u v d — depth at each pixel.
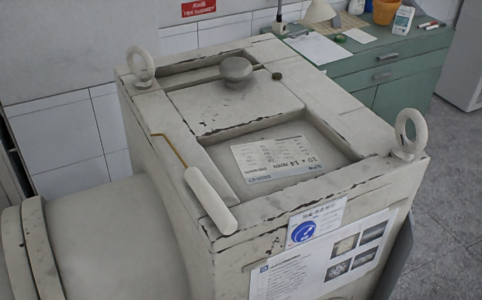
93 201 0.858
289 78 0.935
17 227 0.789
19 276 0.736
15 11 1.349
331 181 0.688
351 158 0.764
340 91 0.894
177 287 0.850
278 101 0.865
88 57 1.544
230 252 0.630
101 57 1.566
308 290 0.829
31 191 2.075
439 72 2.428
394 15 2.348
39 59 1.470
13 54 1.423
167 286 0.838
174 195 0.733
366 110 0.841
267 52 1.026
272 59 0.999
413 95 2.448
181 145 0.756
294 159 0.771
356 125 0.803
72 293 0.766
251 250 0.653
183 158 0.729
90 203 0.853
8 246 0.759
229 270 0.659
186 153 0.739
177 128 0.794
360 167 0.714
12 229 0.785
